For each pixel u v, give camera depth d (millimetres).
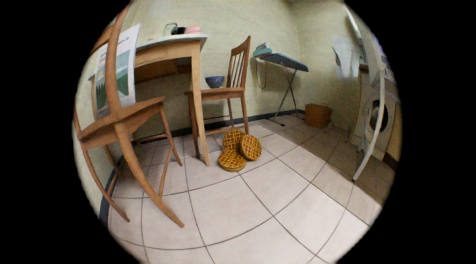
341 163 493
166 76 706
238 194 433
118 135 118
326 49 933
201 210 340
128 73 155
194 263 96
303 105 1784
